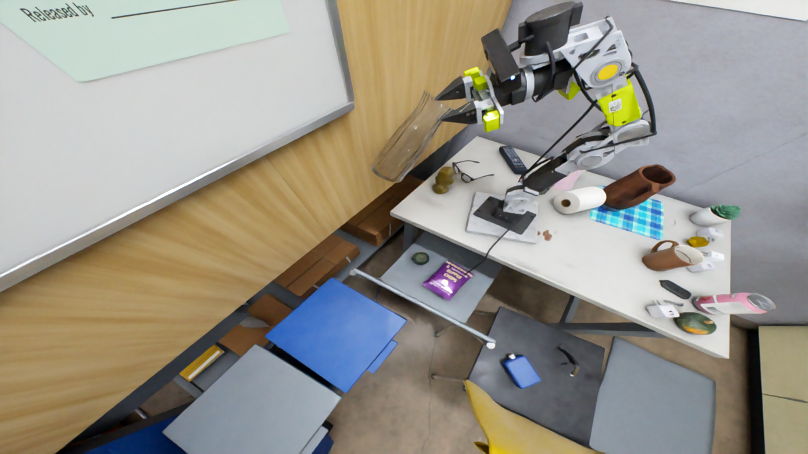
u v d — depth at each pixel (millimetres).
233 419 558
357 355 644
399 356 1164
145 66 193
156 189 255
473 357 1175
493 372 770
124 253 287
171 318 411
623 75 316
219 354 959
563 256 710
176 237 325
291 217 490
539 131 909
